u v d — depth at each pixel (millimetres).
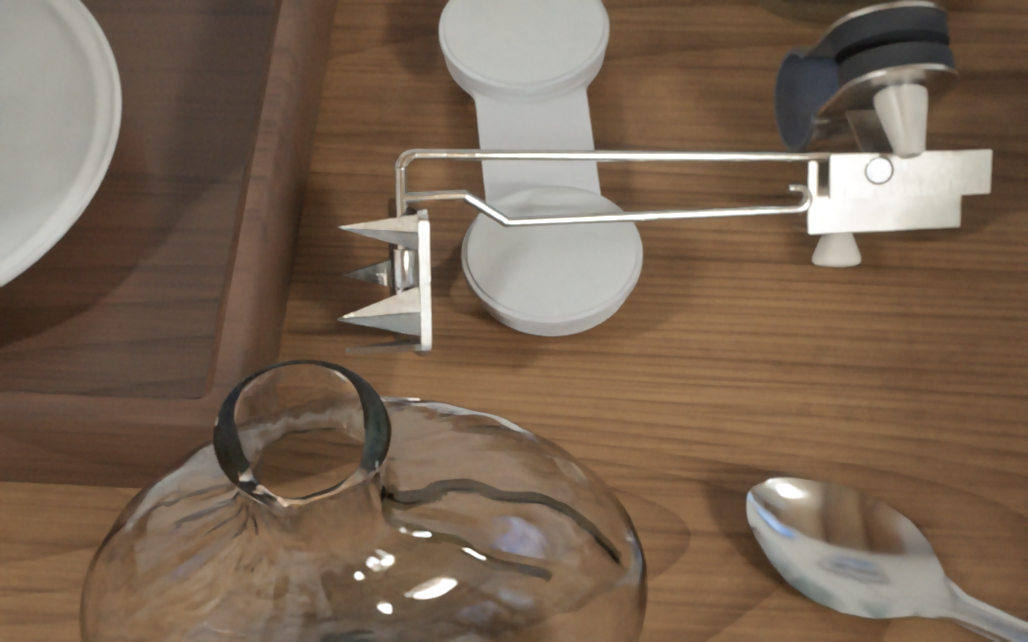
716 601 466
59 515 487
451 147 529
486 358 499
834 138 500
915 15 474
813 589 461
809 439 483
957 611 454
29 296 506
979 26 536
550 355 499
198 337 497
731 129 526
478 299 491
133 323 500
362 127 534
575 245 492
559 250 492
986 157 491
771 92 531
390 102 537
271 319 489
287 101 497
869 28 475
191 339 497
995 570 465
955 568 466
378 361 501
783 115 518
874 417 485
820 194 491
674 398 491
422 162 528
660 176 521
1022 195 511
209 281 504
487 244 494
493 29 524
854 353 493
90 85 511
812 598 459
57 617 475
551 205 498
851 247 496
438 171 526
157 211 515
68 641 472
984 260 503
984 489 474
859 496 469
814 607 464
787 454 482
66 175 501
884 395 488
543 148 515
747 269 506
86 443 469
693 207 516
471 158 470
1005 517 471
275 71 500
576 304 485
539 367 497
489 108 522
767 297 502
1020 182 513
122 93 533
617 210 496
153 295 504
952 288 500
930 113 524
